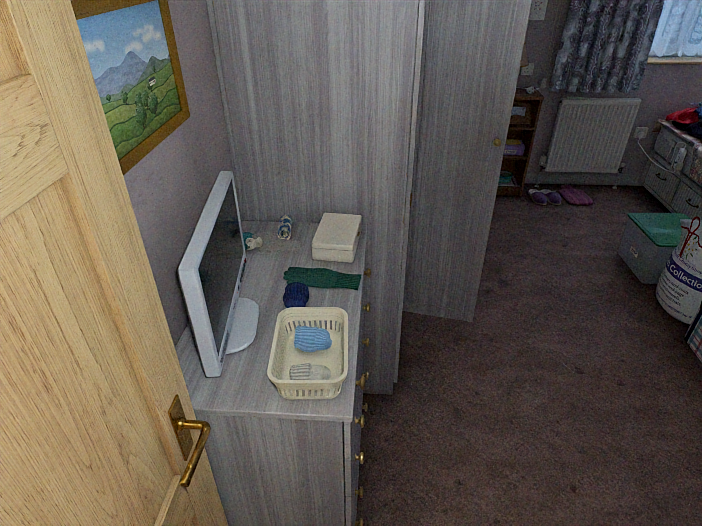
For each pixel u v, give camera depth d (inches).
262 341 45.78
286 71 55.80
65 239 22.35
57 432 22.22
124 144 36.24
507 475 73.45
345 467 42.96
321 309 45.20
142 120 38.85
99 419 25.61
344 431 39.97
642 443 77.88
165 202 43.98
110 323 26.38
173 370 33.58
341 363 41.52
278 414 38.81
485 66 70.97
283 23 52.90
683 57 140.60
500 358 94.07
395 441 78.66
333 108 57.87
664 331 100.07
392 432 80.11
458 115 75.95
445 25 69.37
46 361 21.32
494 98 73.11
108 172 24.77
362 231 63.05
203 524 40.67
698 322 93.09
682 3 134.81
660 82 141.34
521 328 101.30
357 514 68.67
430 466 74.85
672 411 83.09
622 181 159.01
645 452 76.50
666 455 76.02
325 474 43.69
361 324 60.91
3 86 17.75
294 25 52.94
